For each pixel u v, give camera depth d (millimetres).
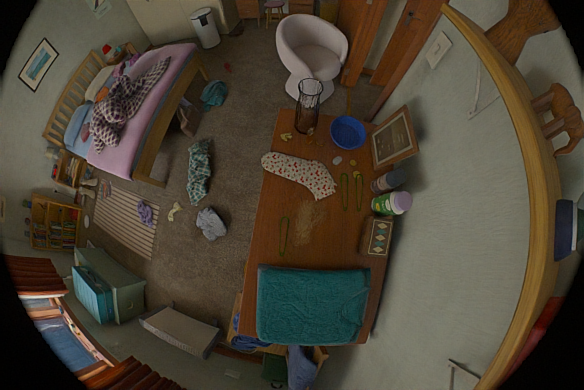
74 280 484
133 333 615
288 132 611
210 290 1171
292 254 487
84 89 1171
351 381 311
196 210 1393
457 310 163
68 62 724
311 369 371
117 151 970
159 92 1147
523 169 114
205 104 1684
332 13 1868
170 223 1344
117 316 611
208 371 612
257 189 1461
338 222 517
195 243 1300
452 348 110
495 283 111
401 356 218
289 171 561
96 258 901
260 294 401
